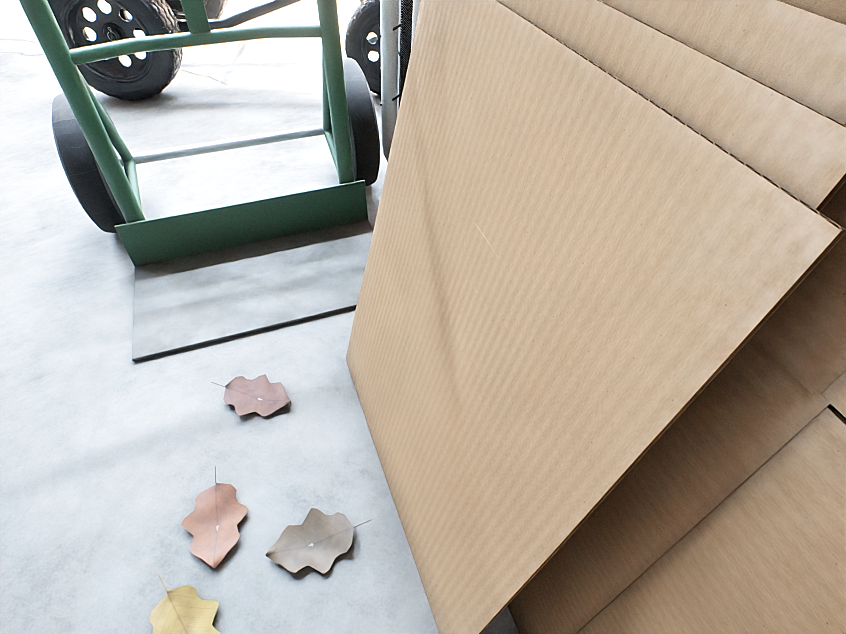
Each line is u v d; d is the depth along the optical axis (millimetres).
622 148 223
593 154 239
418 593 457
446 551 409
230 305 694
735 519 218
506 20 296
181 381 614
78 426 571
